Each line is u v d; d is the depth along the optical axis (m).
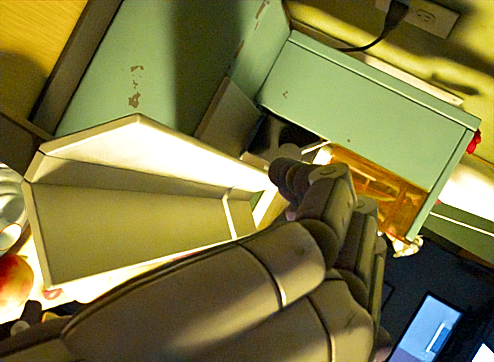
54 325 0.094
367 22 0.755
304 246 0.103
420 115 0.462
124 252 0.280
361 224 0.143
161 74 0.419
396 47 0.790
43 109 0.417
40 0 0.360
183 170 0.345
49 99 0.417
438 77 0.817
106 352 0.087
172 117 0.414
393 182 0.540
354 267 0.124
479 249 1.168
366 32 0.798
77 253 0.233
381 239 0.170
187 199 0.418
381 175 0.536
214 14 0.410
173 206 0.379
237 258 0.100
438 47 0.700
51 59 0.404
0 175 0.324
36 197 0.214
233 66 0.407
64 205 0.234
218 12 0.409
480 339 3.927
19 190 0.343
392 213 0.498
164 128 0.229
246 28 0.403
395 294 4.121
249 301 0.097
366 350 0.120
